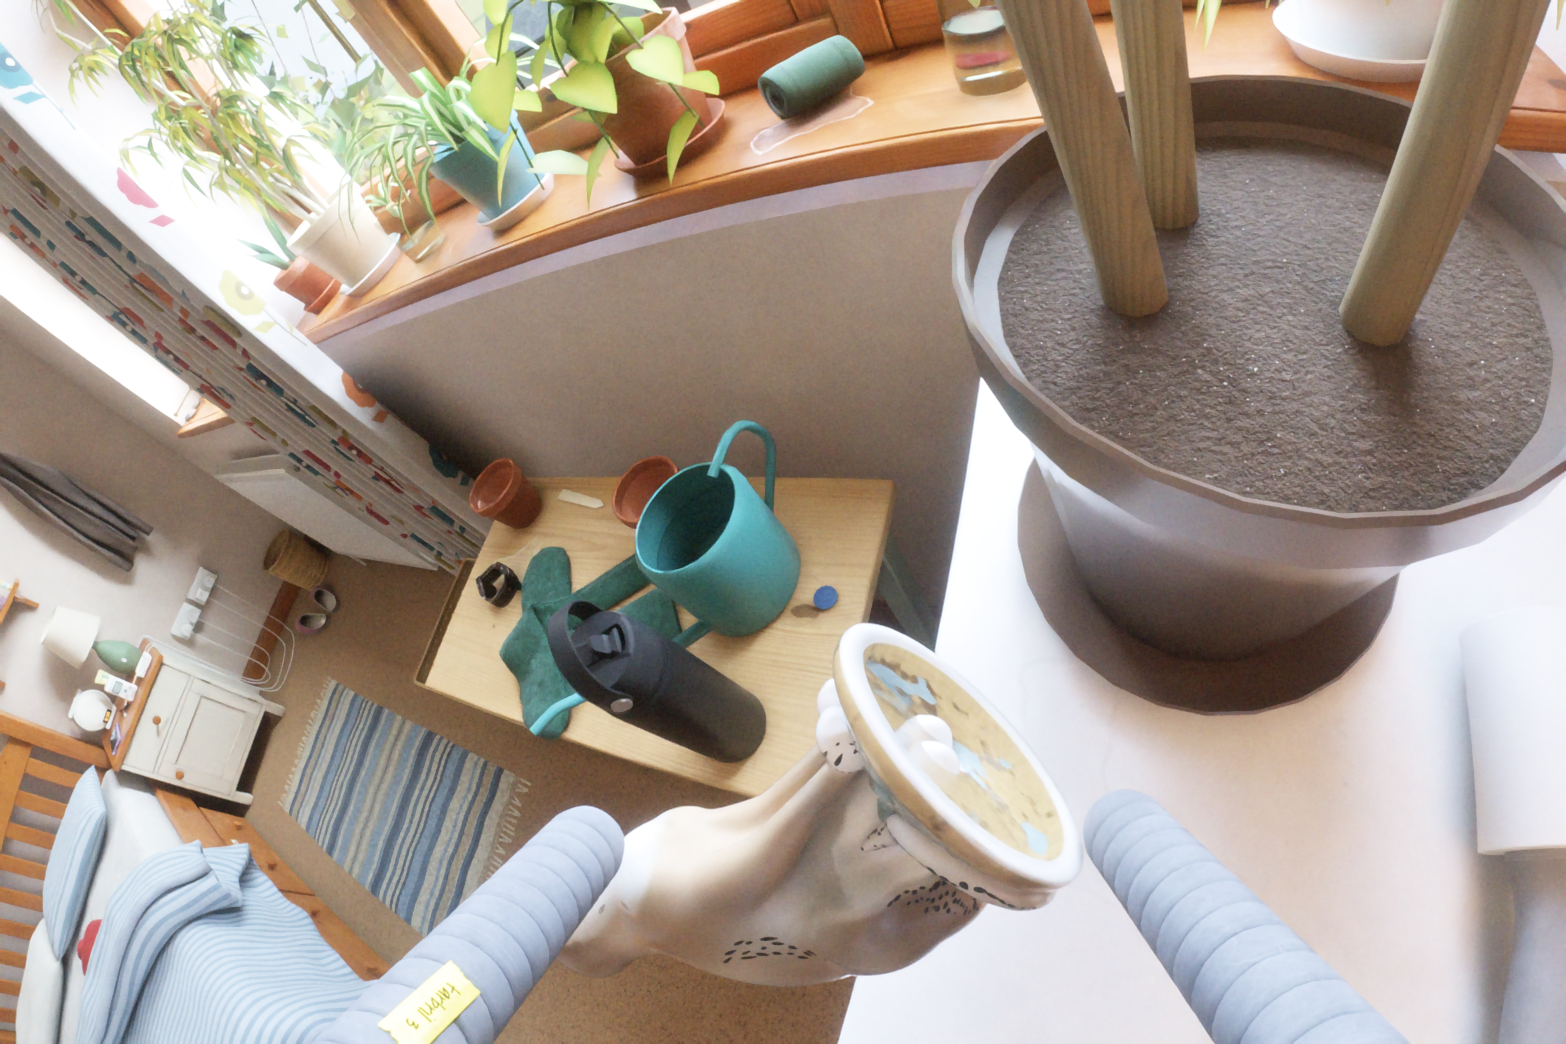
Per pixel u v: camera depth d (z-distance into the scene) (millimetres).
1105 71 122
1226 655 255
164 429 1803
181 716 1852
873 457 864
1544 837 146
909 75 485
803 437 866
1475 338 129
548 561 808
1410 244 113
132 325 793
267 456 1552
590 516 827
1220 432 153
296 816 1923
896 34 507
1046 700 305
